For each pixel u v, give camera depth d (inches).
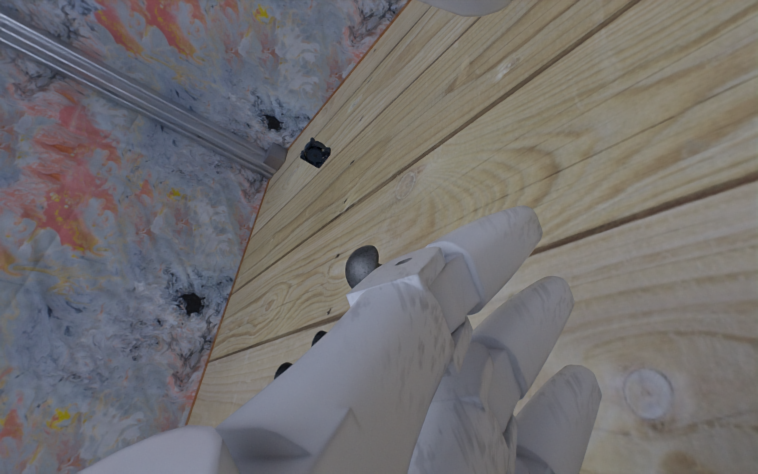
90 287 20.69
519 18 10.16
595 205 6.07
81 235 21.29
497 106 9.36
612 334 5.09
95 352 19.81
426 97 12.95
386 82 17.08
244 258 27.06
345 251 13.28
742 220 4.44
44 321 18.93
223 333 23.10
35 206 20.39
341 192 16.06
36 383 17.93
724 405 3.93
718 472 3.77
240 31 21.46
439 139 11.05
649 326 4.77
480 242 2.26
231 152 29.33
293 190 23.26
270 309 17.51
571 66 7.80
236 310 22.76
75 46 23.41
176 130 27.23
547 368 5.63
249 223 28.71
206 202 27.02
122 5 20.76
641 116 6.04
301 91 24.84
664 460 4.14
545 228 6.69
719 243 4.53
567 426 2.54
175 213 25.26
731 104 5.04
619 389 4.76
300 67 23.21
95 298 20.66
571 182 6.63
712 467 3.82
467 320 2.04
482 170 8.82
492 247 2.30
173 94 26.13
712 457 3.85
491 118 9.36
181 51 23.00
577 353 5.36
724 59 5.35
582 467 4.75
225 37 21.89
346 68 22.96
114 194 23.21
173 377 21.73
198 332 23.49
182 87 25.50
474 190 8.76
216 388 19.51
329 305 12.57
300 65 23.08
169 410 21.02
